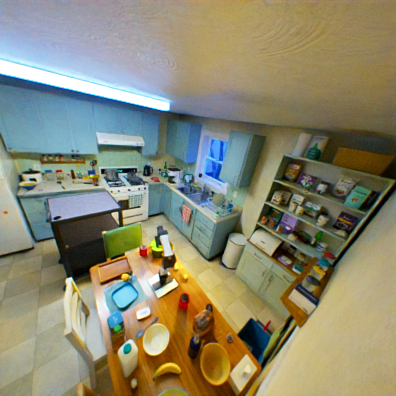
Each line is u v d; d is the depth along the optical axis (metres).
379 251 0.524
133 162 3.411
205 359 1.014
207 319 1.158
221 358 1.019
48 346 1.493
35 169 2.507
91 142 2.555
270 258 2.028
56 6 0.310
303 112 0.885
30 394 1.238
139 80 0.842
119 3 0.268
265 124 2.114
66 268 1.793
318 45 0.281
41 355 1.434
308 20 0.229
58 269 2.186
